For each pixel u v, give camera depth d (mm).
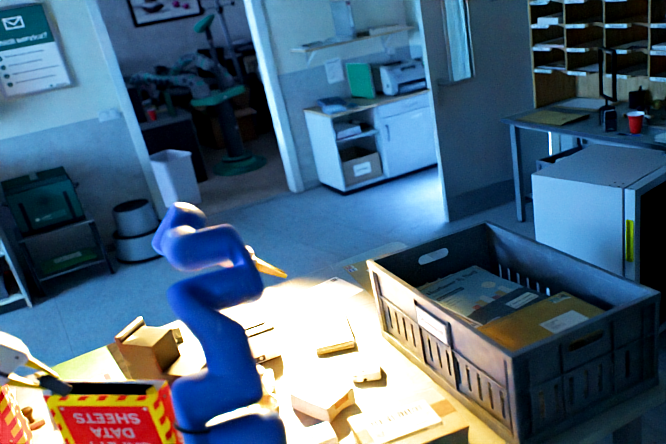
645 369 1491
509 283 1748
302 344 1921
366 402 1622
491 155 4397
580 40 3730
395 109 5183
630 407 1460
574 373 1386
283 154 5464
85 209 4594
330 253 4265
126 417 1334
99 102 4588
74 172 4650
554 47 3795
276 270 1624
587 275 1582
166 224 1485
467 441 1387
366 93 5285
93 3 4372
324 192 5448
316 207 5134
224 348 1126
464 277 1820
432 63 3973
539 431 1390
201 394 1113
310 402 1576
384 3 5401
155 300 4017
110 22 7671
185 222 1393
